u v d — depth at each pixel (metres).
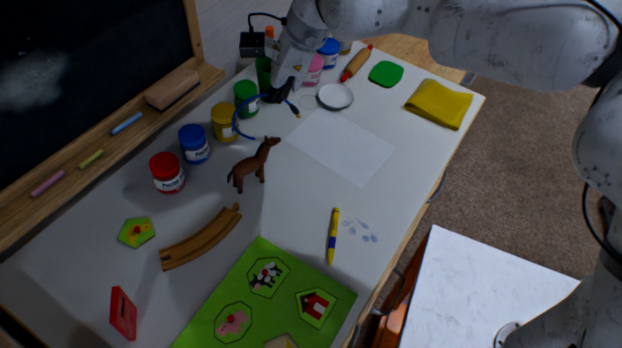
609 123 0.373
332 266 0.735
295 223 0.783
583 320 0.550
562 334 0.617
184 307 0.672
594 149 0.372
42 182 0.686
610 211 1.688
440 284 0.849
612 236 0.464
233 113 0.845
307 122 0.946
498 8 0.409
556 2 0.387
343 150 0.903
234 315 0.660
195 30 0.831
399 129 0.955
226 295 0.678
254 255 0.725
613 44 0.389
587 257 1.611
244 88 0.893
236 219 0.765
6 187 0.647
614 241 0.461
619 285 0.446
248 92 0.887
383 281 0.971
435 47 0.459
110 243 0.730
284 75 0.687
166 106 0.798
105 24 0.658
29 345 0.699
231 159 0.865
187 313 0.666
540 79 0.391
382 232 0.785
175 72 0.826
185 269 0.711
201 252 0.722
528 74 0.397
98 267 0.702
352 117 0.968
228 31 0.954
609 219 1.679
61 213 0.785
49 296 0.666
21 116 0.612
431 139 0.944
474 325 0.803
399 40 1.615
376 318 1.404
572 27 0.365
